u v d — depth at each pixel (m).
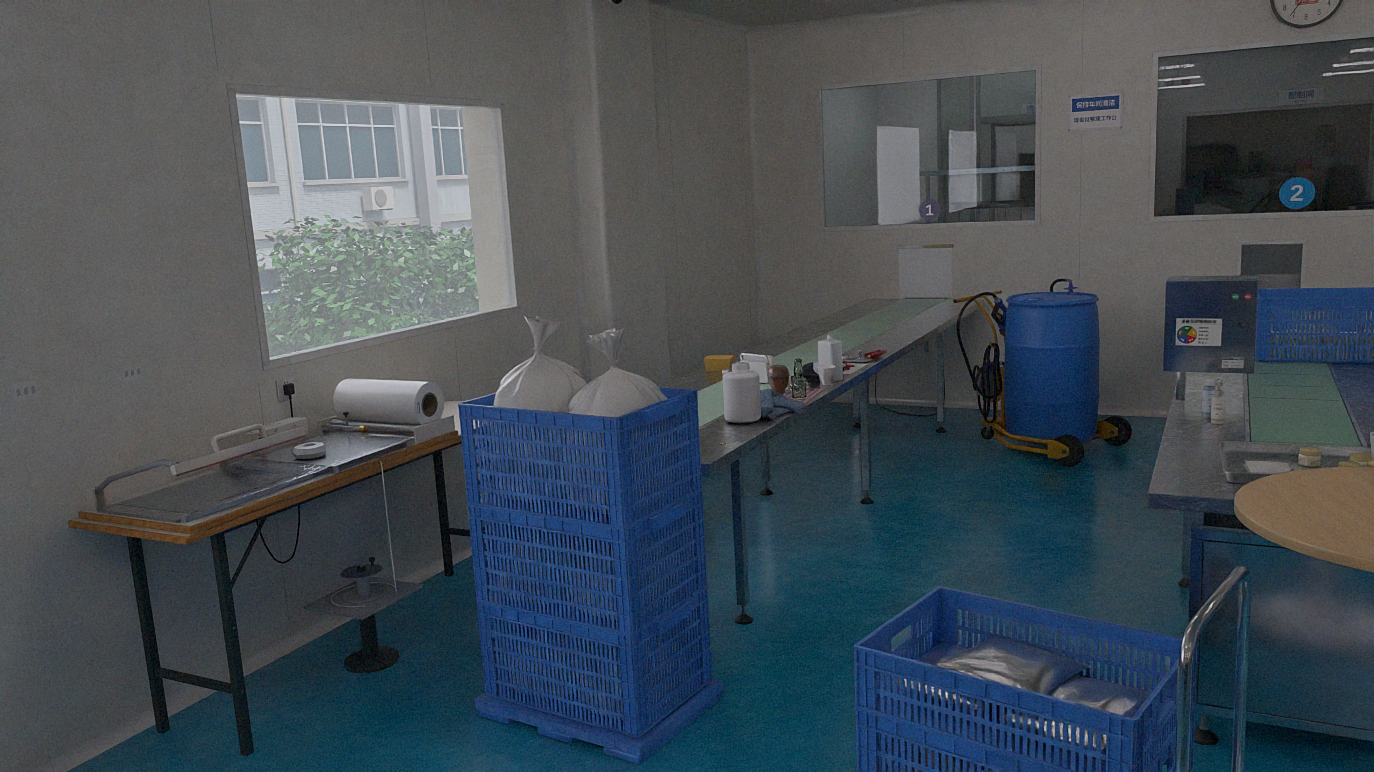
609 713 3.263
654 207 6.291
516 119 5.376
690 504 3.395
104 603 3.484
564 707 3.363
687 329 7.156
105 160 3.432
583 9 5.615
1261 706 3.041
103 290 3.442
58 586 3.344
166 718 3.560
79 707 3.421
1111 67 6.815
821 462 6.400
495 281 5.558
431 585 4.752
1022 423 6.239
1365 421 3.633
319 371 4.270
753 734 3.338
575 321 5.927
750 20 7.491
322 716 3.608
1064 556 4.681
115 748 3.473
